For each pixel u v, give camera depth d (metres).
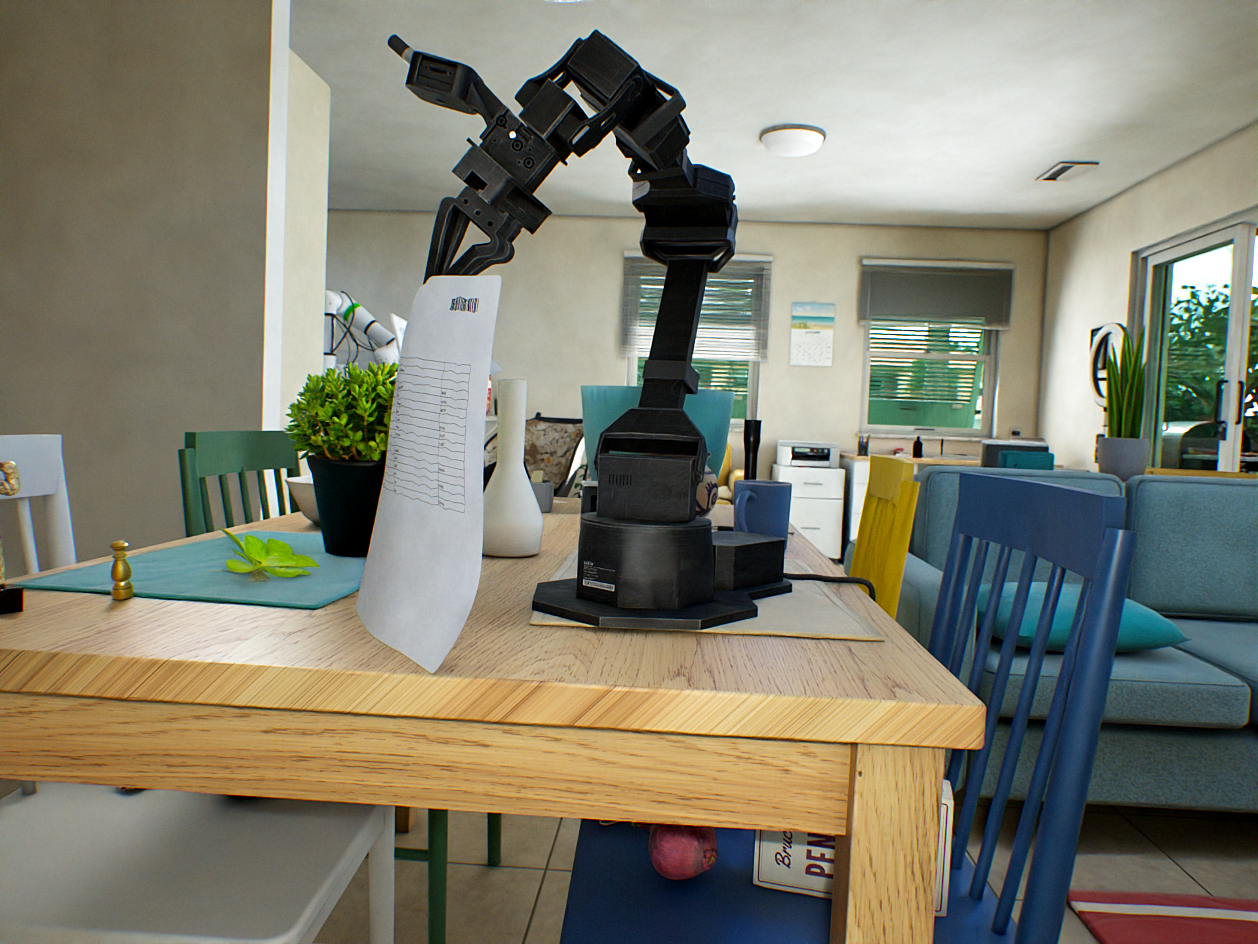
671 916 0.858
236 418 2.775
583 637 0.727
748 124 4.530
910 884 0.613
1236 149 4.306
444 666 0.627
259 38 2.714
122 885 0.869
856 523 6.116
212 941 0.789
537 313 6.790
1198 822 2.193
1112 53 3.502
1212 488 2.481
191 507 1.475
